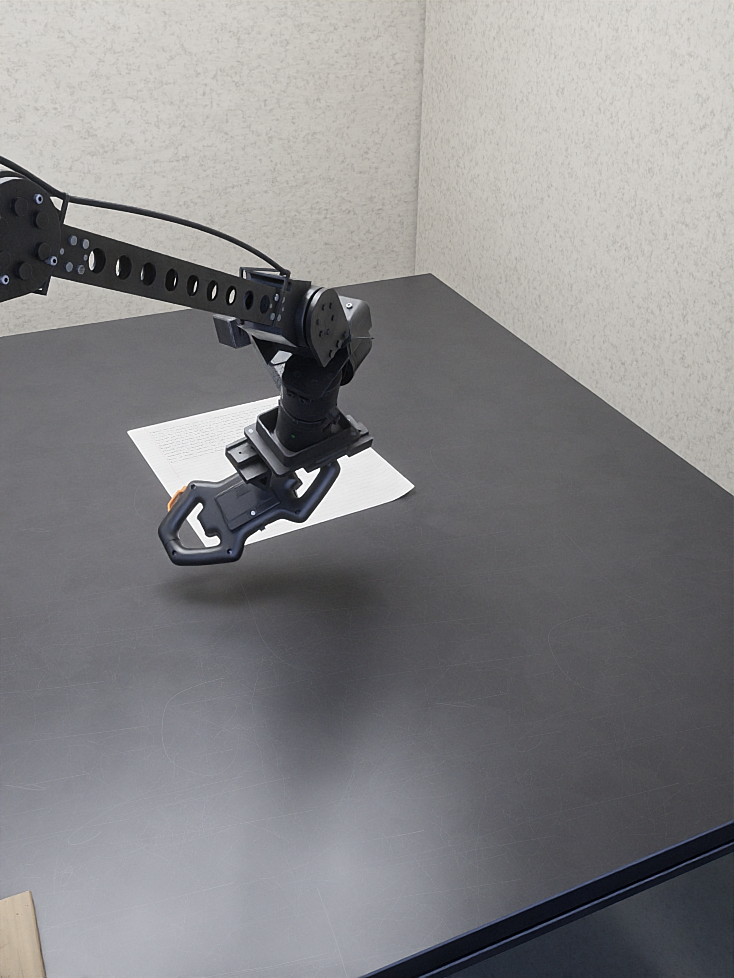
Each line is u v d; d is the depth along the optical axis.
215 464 1.329
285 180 1.934
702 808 0.856
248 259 1.986
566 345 1.685
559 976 1.251
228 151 1.857
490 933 0.768
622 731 0.931
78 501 1.248
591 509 1.251
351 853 0.812
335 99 1.894
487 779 0.880
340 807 0.851
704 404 1.400
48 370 1.564
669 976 1.253
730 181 1.264
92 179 1.777
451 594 1.101
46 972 0.722
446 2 1.797
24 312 1.848
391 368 1.589
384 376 1.564
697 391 1.408
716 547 1.185
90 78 1.690
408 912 0.767
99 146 1.753
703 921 1.319
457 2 1.763
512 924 0.776
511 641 1.036
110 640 1.028
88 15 1.640
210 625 1.051
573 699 0.966
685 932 1.305
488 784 0.875
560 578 1.129
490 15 1.677
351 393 1.513
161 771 0.882
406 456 1.355
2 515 1.220
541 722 0.939
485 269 1.878
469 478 1.309
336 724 0.933
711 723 0.941
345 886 0.786
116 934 0.748
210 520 1.066
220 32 1.742
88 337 1.674
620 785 0.876
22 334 1.680
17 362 1.587
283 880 0.790
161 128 1.783
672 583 1.124
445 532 1.203
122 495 1.262
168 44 1.716
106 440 1.380
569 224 1.601
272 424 1.022
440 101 1.895
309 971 0.725
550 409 1.478
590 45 1.456
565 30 1.502
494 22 1.671
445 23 1.816
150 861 0.803
